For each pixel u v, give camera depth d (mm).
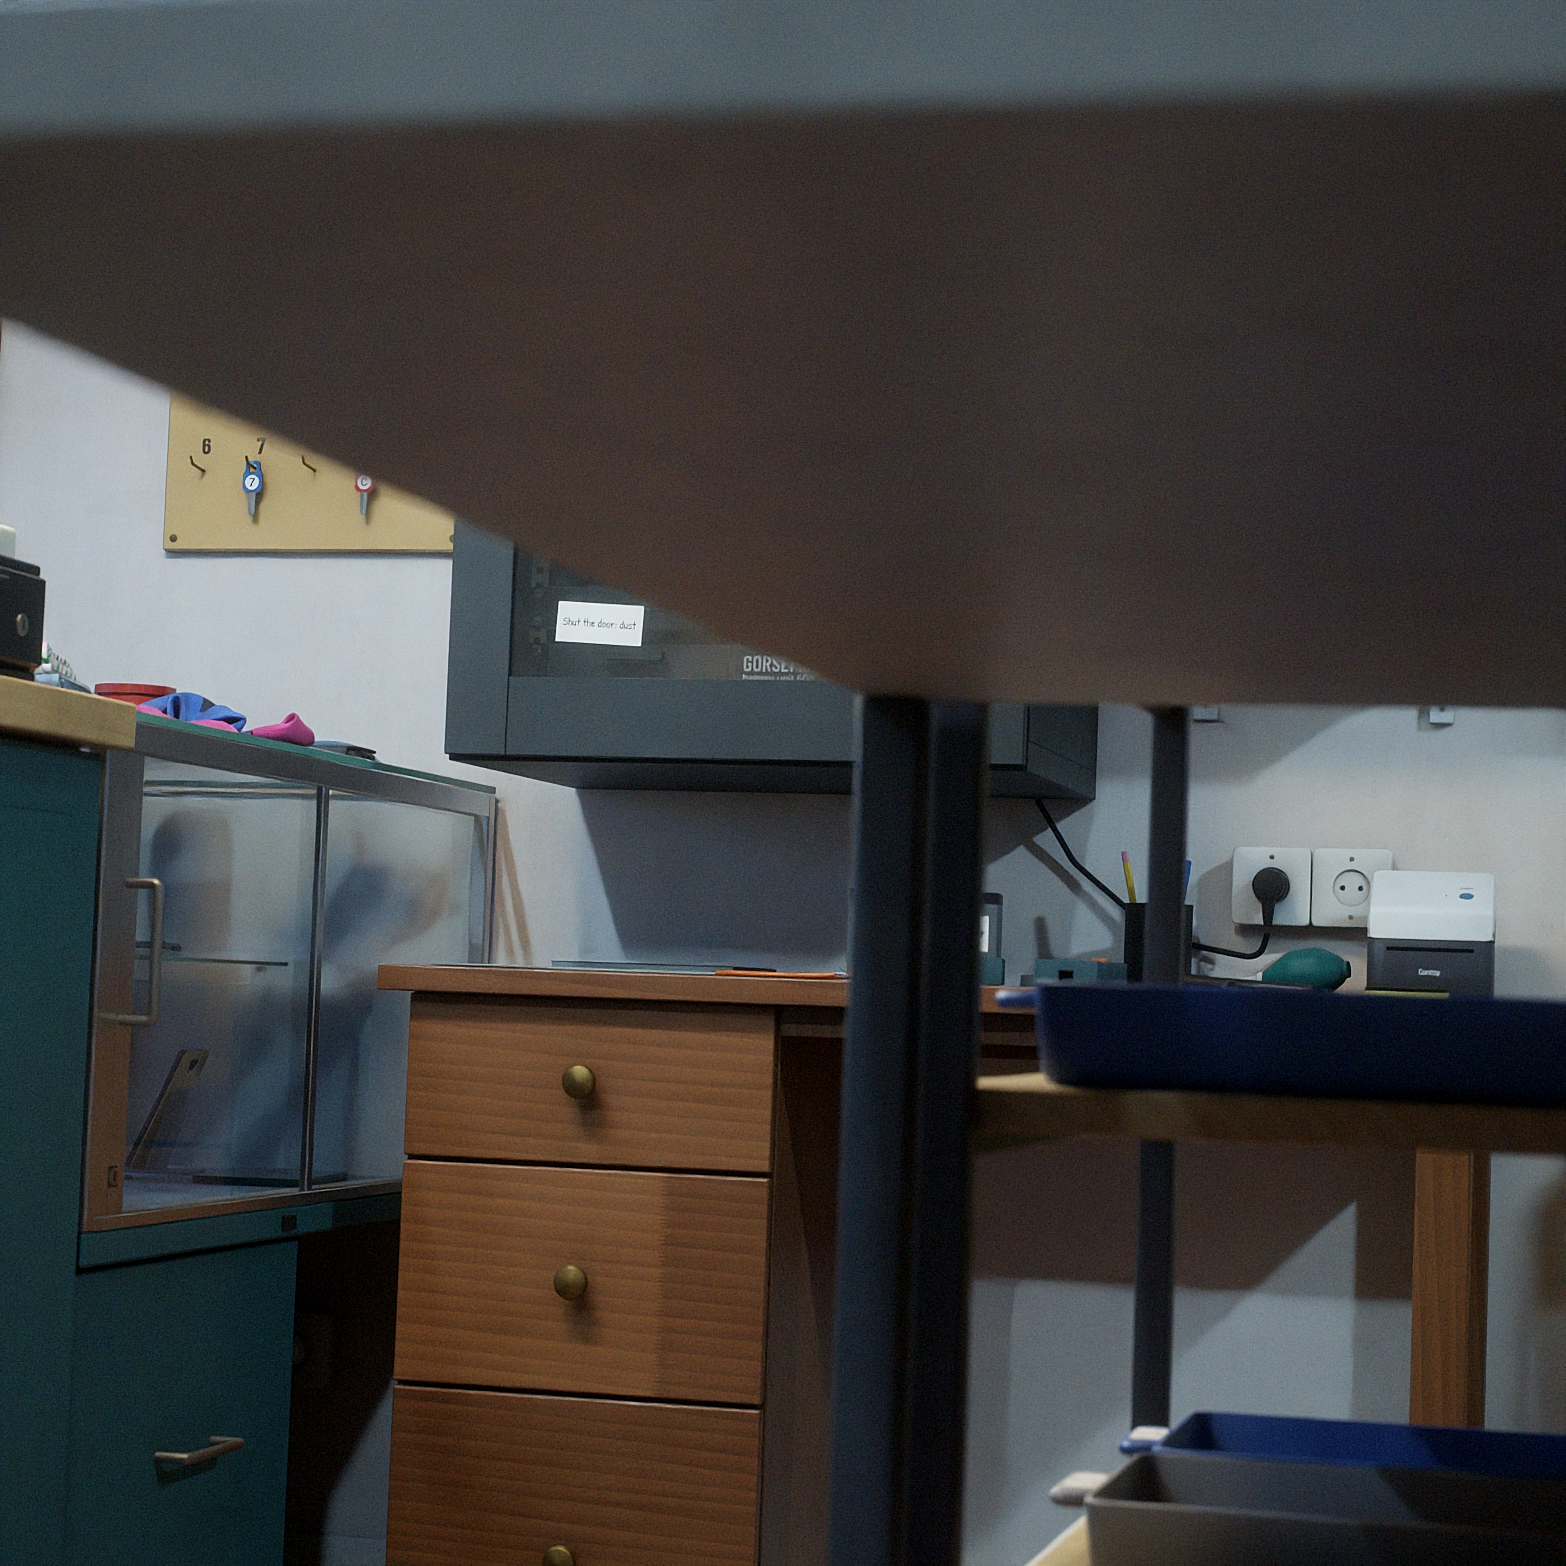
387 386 652
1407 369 597
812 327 580
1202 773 3632
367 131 458
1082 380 619
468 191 490
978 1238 3657
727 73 444
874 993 1265
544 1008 3281
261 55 461
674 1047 3246
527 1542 3247
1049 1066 1324
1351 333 568
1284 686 1180
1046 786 3462
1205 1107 1296
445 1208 3292
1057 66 433
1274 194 473
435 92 455
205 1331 3098
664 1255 3234
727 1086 3230
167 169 483
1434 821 3567
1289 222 490
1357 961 3577
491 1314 3273
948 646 1089
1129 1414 3603
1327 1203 3567
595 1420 3239
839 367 615
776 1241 3239
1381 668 1107
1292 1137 1287
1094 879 3636
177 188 495
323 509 3891
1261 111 430
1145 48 431
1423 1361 3058
